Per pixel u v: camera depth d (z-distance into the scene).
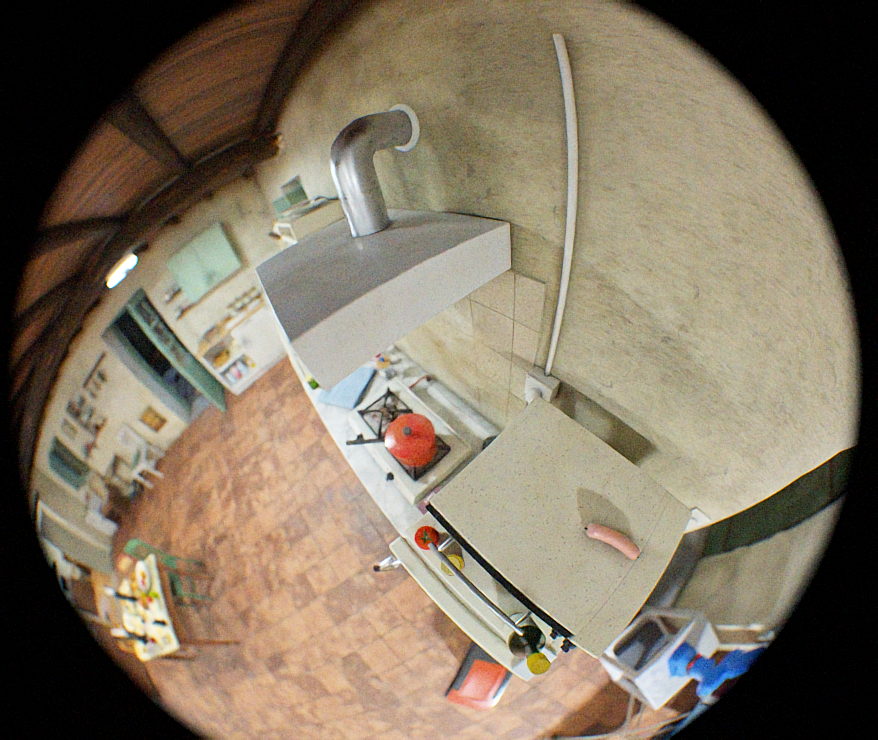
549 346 0.572
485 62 0.187
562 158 0.264
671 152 0.132
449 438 1.029
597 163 0.230
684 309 0.257
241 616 1.159
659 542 0.275
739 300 0.165
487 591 0.486
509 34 0.115
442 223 0.467
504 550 0.350
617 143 0.183
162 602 0.597
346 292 0.336
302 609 1.274
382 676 0.913
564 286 0.420
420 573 0.546
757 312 0.142
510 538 0.361
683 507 0.293
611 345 0.422
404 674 0.924
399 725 0.581
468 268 0.420
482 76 0.216
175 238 1.647
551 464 0.427
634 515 0.324
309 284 0.393
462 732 0.508
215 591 1.285
